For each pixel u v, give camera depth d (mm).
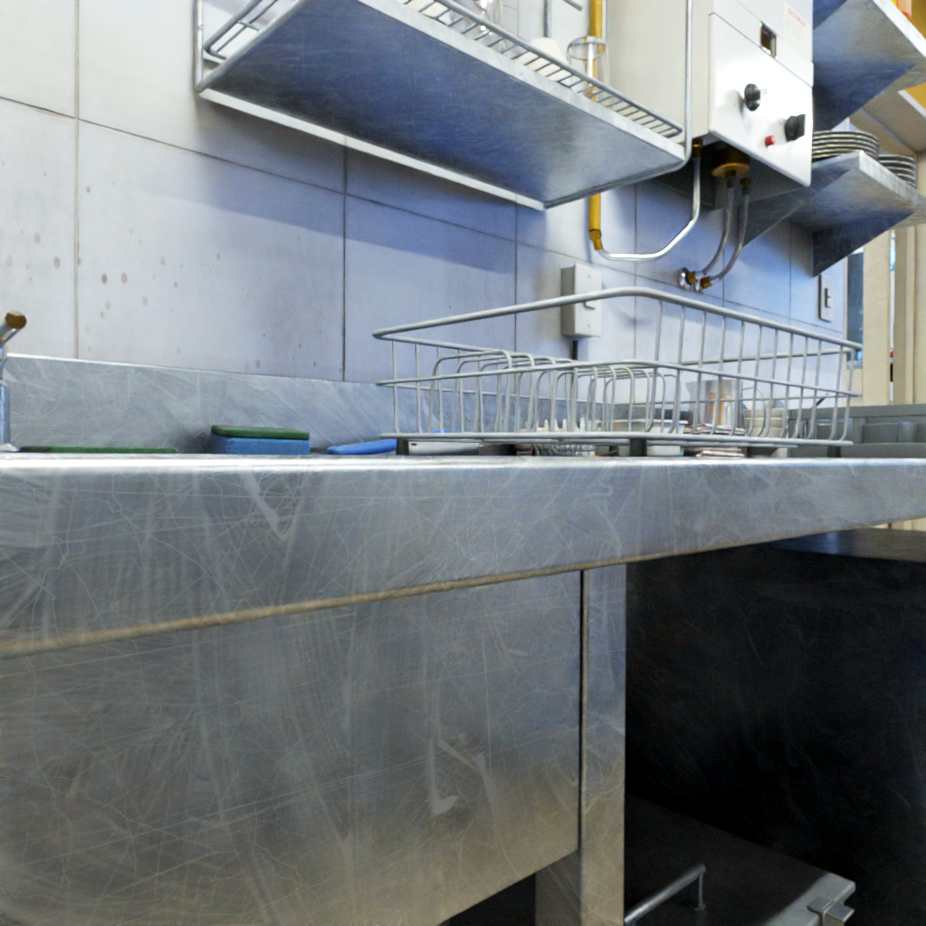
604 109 955
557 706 383
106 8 814
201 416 875
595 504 353
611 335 1416
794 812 1064
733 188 1489
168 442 850
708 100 1244
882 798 981
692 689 1181
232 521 233
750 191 1574
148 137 845
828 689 1030
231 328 913
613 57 1381
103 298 815
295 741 282
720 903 816
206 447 879
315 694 288
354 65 823
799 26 1443
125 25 827
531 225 1266
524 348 1258
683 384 1584
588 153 1059
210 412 882
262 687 273
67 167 790
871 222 1886
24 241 764
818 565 1040
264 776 274
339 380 1016
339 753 296
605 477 358
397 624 314
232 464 234
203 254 889
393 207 1075
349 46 785
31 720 223
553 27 1298
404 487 278
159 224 854
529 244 1264
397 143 1029
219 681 262
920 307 2868
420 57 806
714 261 1522
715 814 1152
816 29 1670
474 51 805
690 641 1183
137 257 838
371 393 1035
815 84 1916
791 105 1425
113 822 239
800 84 1449
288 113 941
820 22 1594
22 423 752
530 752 369
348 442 1011
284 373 961
